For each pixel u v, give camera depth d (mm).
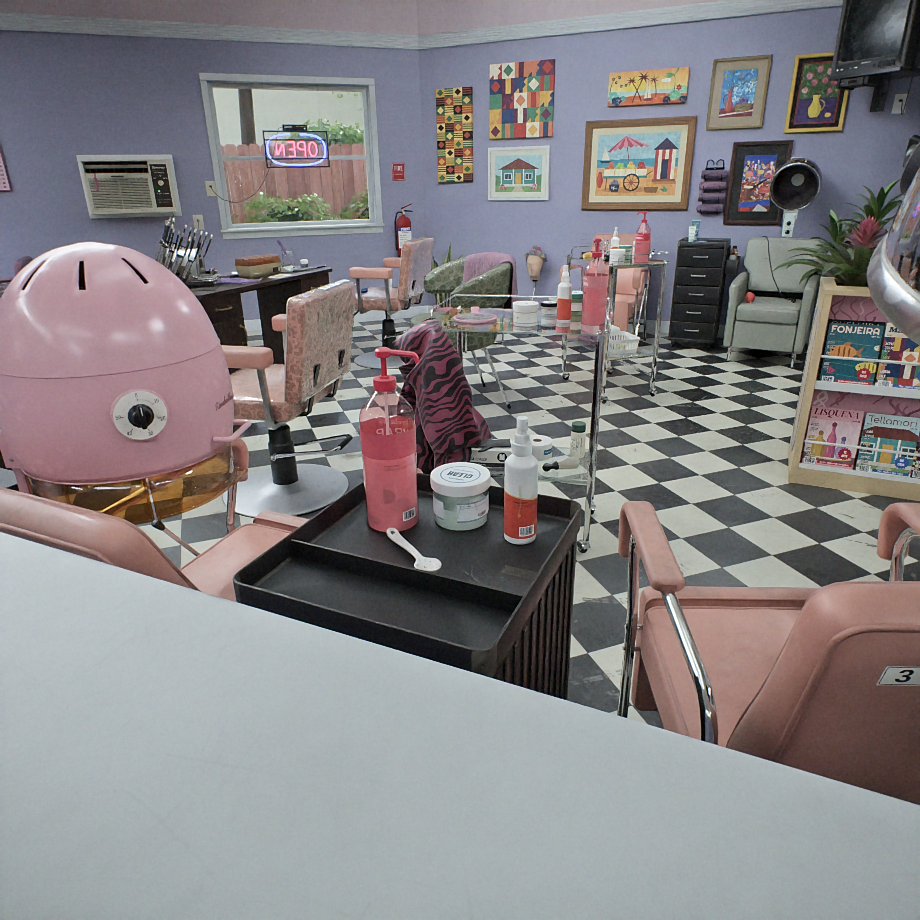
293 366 2568
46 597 335
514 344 5807
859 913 186
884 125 4943
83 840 210
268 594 847
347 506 1115
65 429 1139
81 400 1126
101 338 1120
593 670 1954
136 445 1180
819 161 5186
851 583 747
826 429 3048
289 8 5679
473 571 950
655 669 1387
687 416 4000
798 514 2828
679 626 1102
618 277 5644
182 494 3106
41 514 1014
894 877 195
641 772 231
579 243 6168
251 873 199
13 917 188
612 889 193
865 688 750
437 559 948
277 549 959
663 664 1354
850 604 717
